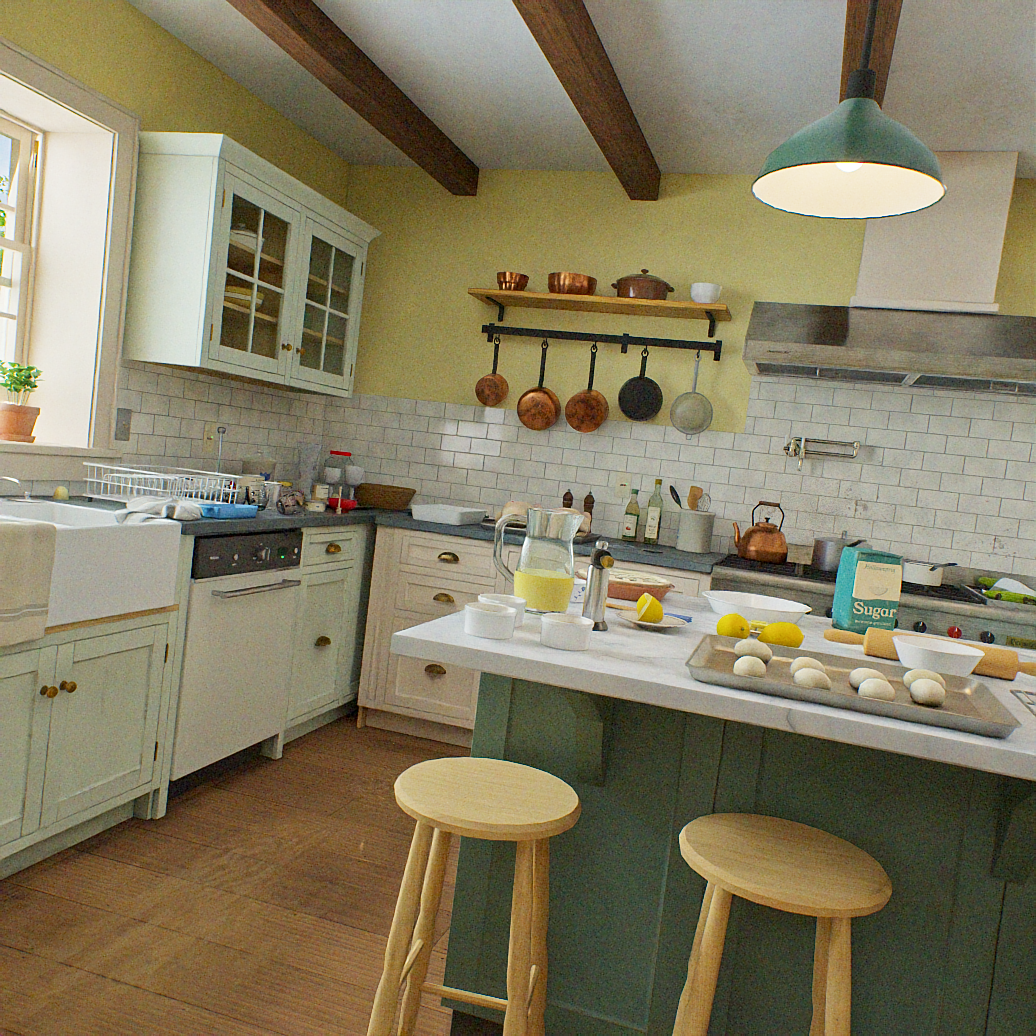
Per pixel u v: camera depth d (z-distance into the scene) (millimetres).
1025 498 3747
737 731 1714
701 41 2879
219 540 2927
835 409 3947
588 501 4170
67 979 2022
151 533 2614
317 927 2337
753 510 3893
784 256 3993
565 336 4204
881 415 3894
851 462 3937
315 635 3649
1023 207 3726
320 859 2707
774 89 3158
